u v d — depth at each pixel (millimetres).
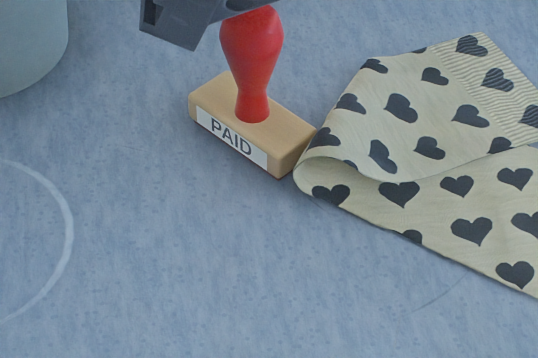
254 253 473
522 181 504
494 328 454
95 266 464
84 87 533
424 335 450
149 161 504
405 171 500
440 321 455
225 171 502
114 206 486
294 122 500
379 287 465
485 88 544
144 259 468
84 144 509
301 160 480
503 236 483
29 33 508
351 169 504
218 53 554
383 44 565
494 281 470
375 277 468
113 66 544
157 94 532
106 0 576
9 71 515
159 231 478
